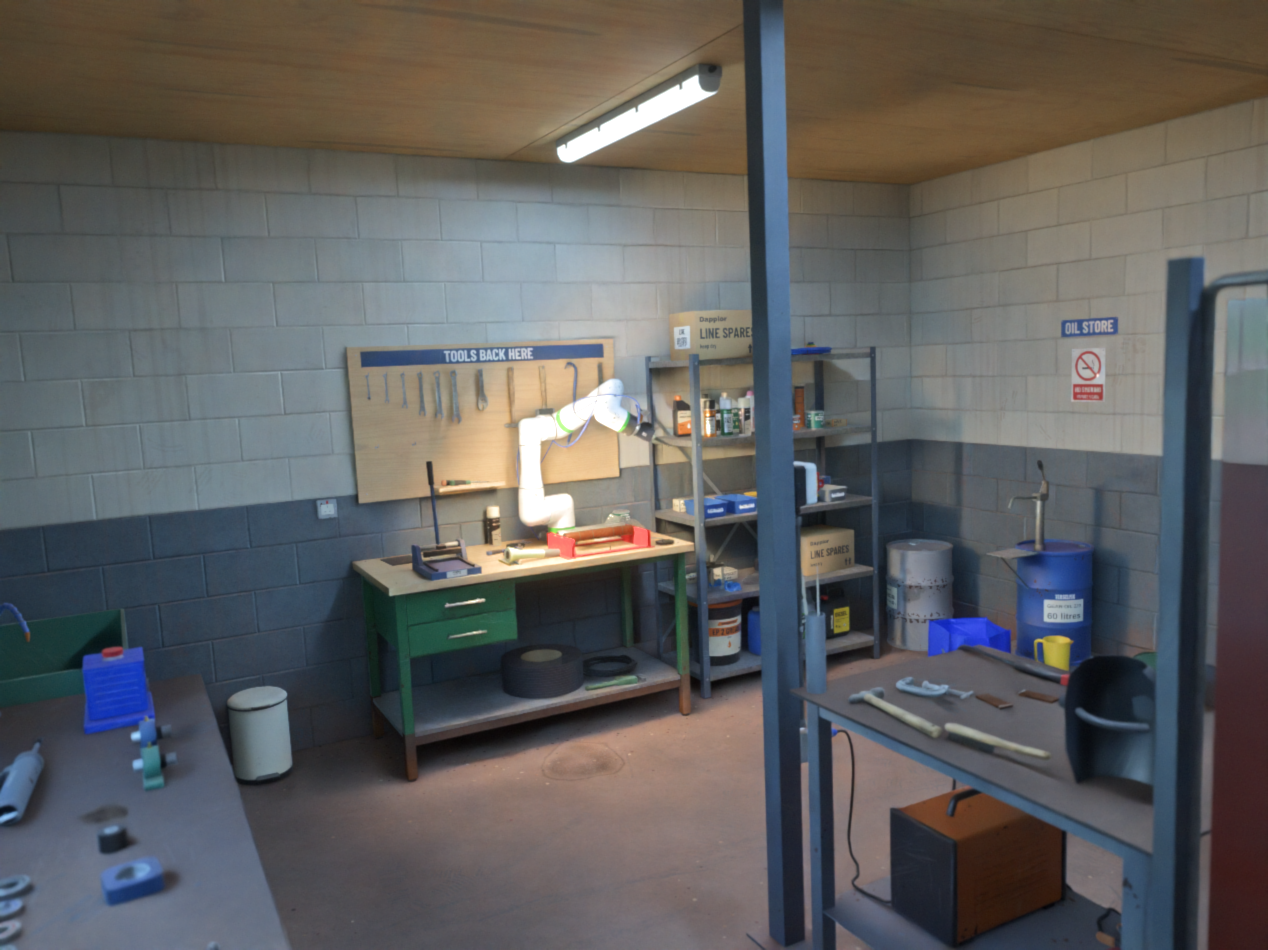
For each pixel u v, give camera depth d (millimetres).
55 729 2543
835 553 5652
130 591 4306
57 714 2658
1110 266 5018
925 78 3771
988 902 2635
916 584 5793
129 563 4297
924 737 2394
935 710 2569
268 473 4532
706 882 3368
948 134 4779
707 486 5671
